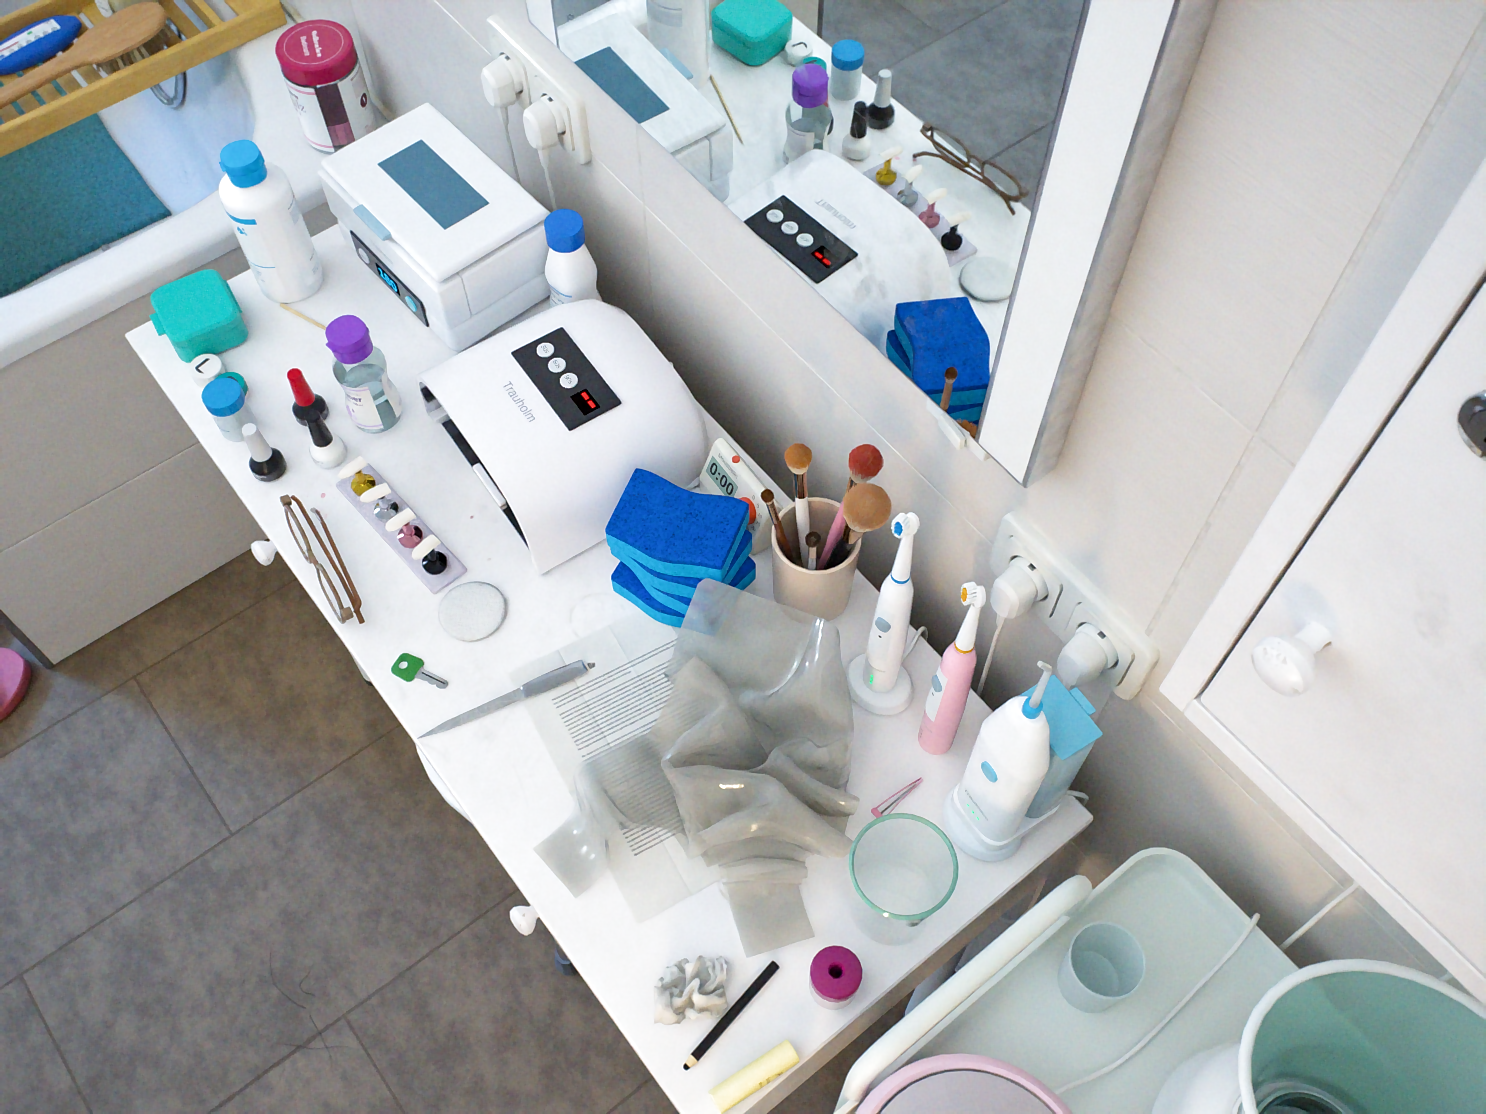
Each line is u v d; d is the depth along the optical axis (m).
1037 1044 0.959
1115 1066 0.946
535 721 1.117
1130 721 1.043
